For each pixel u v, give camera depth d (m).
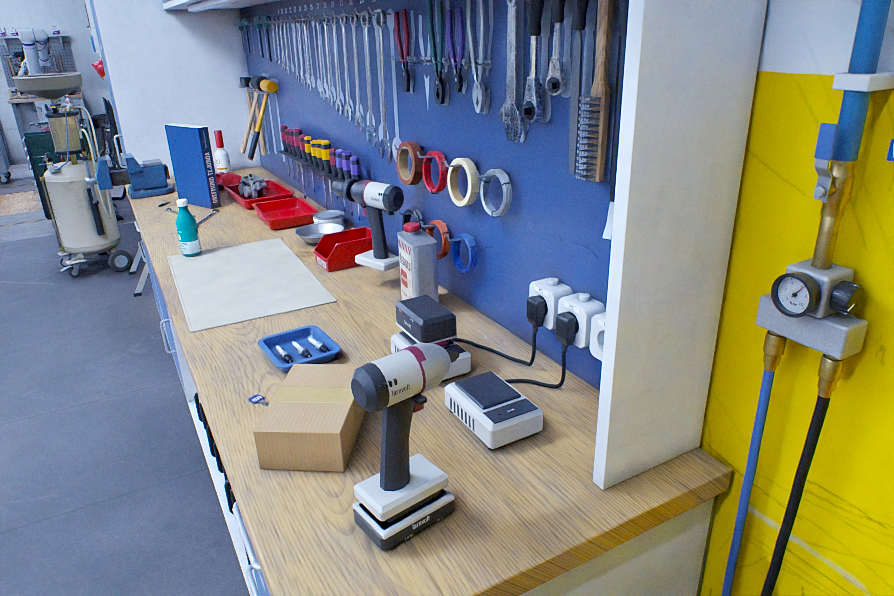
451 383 1.058
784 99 0.738
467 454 0.961
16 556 2.027
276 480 0.918
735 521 0.896
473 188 1.291
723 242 0.824
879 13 0.593
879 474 0.732
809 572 0.845
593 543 0.803
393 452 0.772
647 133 0.696
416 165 1.487
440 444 0.986
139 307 3.886
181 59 2.773
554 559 0.774
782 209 0.770
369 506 0.780
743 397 0.882
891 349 0.690
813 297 0.674
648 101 0.682
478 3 1.183
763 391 0.802
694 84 0.706
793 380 0.806
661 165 0.723
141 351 3.340
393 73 1.569
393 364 0.732
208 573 1.946
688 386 0.893
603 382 0.825
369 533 0.796
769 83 0.750
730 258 0.852
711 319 0.867
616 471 0.877
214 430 1.039
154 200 2.513
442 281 1.577
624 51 0.859
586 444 0.975
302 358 1.251
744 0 0.701
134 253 4.863
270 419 0.938
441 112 1.398
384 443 0.772
